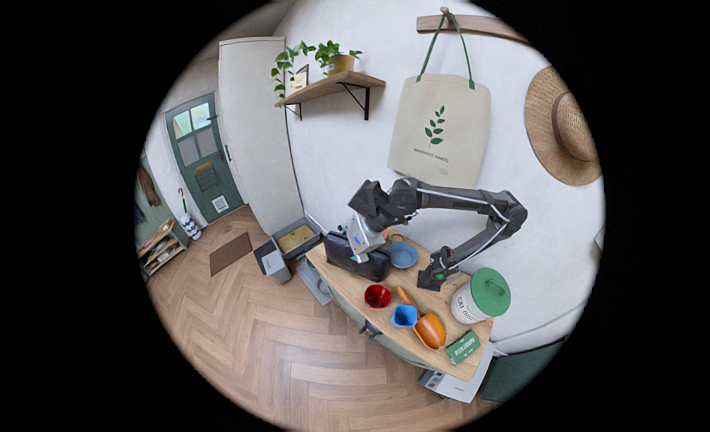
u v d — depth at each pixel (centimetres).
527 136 19.6
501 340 44.0
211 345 37.0
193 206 117.1
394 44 27.4
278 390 33.8
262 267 117.2
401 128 41.7
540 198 22.6
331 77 32.5
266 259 101.5
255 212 125.6
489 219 30.1
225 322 61.6
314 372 54.2
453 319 36.3
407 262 56.1
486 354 42.0
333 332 82.5
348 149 71.0
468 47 15.7
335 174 90.1
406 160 46.6
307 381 47.0
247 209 189.8
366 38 30.1
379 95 44.3
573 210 13.5
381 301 42.8
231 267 107.6
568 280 14.8
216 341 43.1
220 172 143.0
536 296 27.4
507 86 16.3
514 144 23.6
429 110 32.7
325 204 122.3
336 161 83.0
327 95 60.9
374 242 35.5
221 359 32.6
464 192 25.3
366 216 32.2
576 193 11.7
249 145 91.9
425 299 43.6
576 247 13.0
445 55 21.7
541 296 25.3
